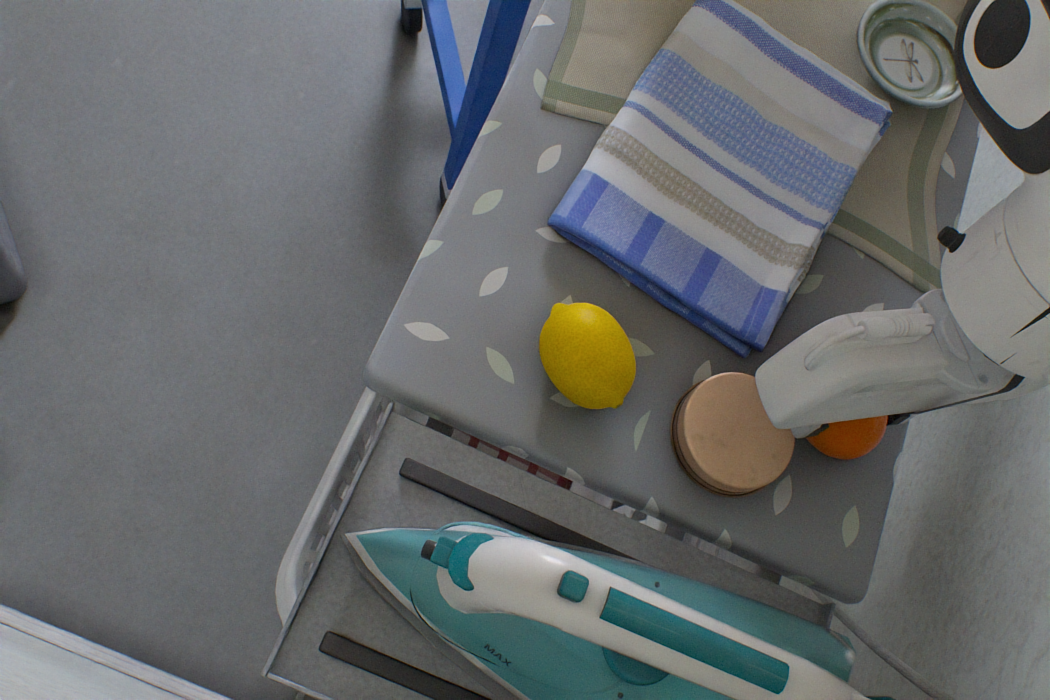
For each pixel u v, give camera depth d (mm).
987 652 746
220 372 1454
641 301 652
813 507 637
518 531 596
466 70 1711
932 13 763
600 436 617
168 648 1327
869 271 703
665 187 668
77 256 1456
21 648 907
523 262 641
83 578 1328
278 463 1434
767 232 674
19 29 1542
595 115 687
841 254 702
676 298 642
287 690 1346
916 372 518
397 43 1695
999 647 736
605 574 456
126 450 1390
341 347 1509
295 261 1533
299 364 1486
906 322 496
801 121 710
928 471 947
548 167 667
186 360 1448
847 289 694
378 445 592
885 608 914
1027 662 700
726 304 645
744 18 709
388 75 1672
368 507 580
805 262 666
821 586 625
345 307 1530
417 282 619
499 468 606
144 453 1395
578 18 709
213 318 1476
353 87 1649
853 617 963
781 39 716
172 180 1526
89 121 1523
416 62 1693
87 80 1543
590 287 647
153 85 1566
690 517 615
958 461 903
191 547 1372
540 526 596
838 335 489
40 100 1515
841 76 718
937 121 759
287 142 1591
